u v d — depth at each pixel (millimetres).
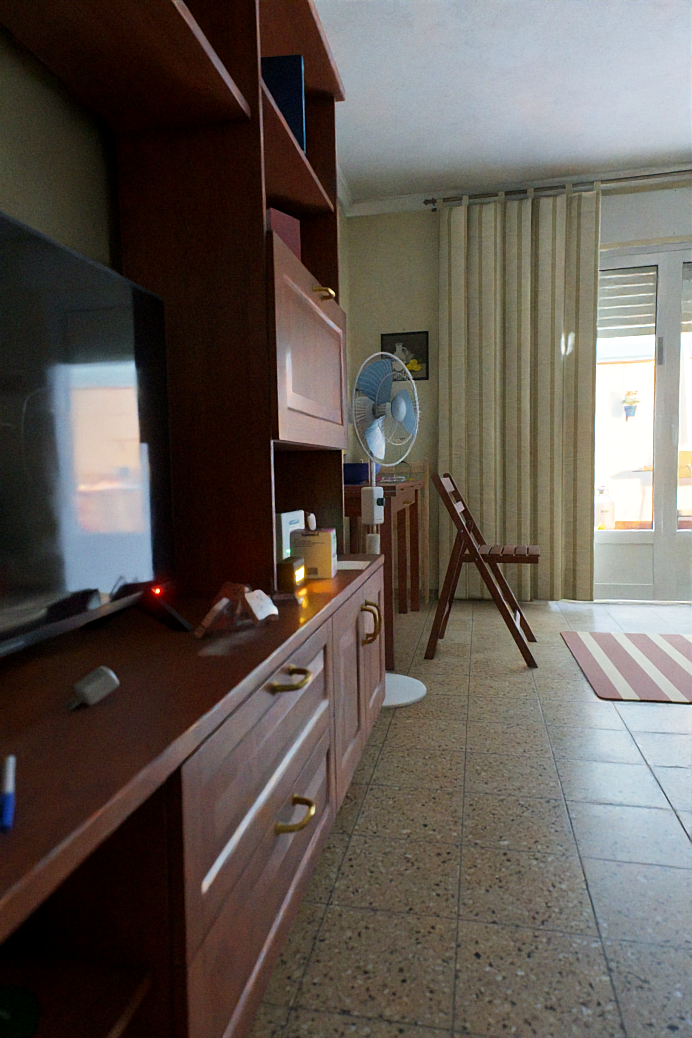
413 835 1570
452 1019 1060
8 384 883
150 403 1254
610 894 1352
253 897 987
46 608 954
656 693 2485
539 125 3357
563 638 3290
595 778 1839
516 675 2740
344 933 1251
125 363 1169
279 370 1484
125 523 1163
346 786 1626
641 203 3933
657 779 1831
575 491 4031
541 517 4079
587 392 3950
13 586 889
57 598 978
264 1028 1051
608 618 3725
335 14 2523
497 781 1828
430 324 4225
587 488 4001
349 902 1337
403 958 1187
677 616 3749
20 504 902
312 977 1148
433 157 3655
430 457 4285
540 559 4104
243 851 930
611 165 3827
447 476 3298
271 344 1468
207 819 821
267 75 1806
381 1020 1060
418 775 1870
